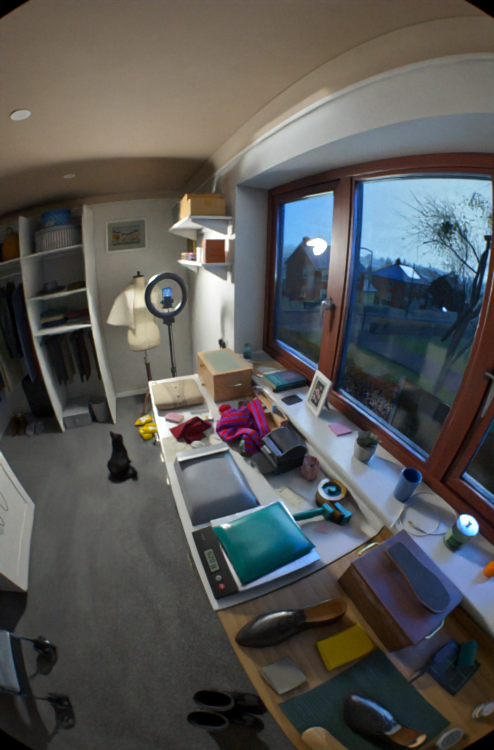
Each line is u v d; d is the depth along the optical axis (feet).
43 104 1.263
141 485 6.389
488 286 1.634
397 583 1.475
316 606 1.672
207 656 2.719
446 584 1.321
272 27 0.786
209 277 6.903
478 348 1.850
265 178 3.837
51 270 7.235
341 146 2.118
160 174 5.601
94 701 1.263
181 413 4.487
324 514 2.639
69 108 1.611
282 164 3.029
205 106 2.387
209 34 0.882
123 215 7.531
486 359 1.782
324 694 0.887
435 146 1.447
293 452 3.186
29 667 1.297
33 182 3.707
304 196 3.773
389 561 1.683
